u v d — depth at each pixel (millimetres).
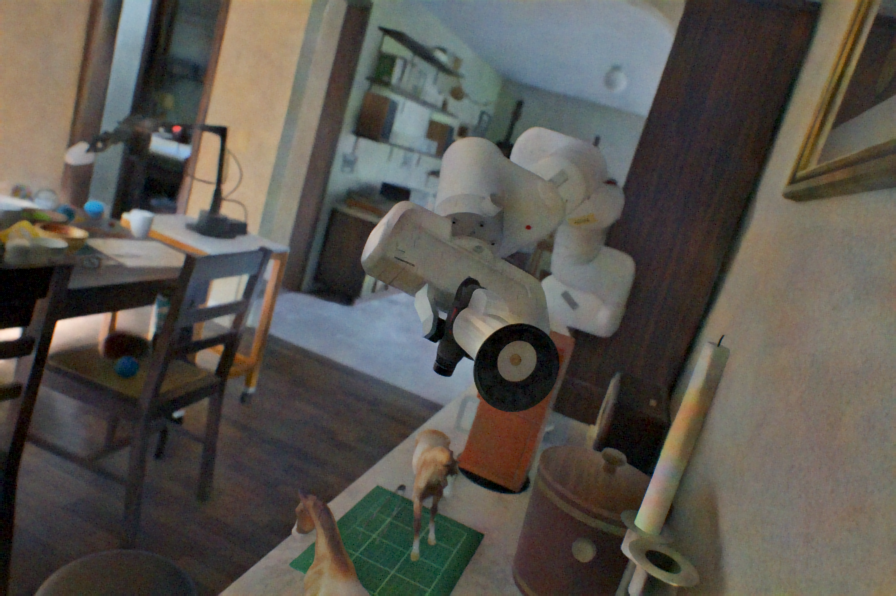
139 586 307
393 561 814
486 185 682
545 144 969
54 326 1437
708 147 1733
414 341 4866
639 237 1810
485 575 848
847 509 483
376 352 4364
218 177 2725
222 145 2696
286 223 5244
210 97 3881
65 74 4064
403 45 5424
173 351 1840
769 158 1713
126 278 1915
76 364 1976
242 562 2035
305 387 3467
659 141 1768
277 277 2932
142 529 2046
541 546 802
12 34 3684
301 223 5113
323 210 5185
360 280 5255
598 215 1055
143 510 2134
